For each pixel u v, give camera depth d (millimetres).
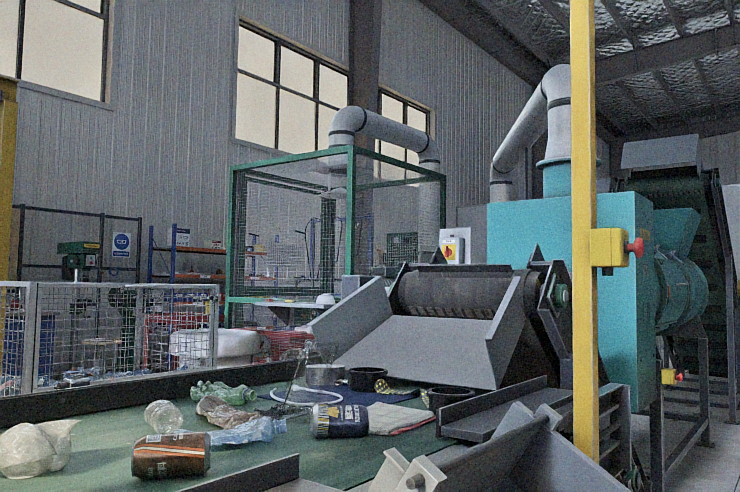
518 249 2890
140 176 7594
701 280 4638
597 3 14836
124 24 7473
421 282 2103
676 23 15446
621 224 2601
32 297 2455
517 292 1758
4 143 4339
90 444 1074
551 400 1415
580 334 1150
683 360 6843
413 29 13110
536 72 18388
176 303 7161
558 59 18269
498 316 1549
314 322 1843
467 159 15076
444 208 4544
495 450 859
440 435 1144
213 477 902
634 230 2566
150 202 7700
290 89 10042
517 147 4218
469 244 3286
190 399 1505
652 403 2951
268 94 9662
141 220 7410
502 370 1564
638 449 4171
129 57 7516
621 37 16800
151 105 7750
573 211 1174
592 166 1169
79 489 841
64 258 6463
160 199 7821
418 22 13306
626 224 2588
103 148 7201
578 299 1157
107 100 7303
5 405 1182
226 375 1634
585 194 1162
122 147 7403
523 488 1018
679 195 4775
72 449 1041
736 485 3450
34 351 2457
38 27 6756
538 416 1015
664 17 15666
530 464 1013
